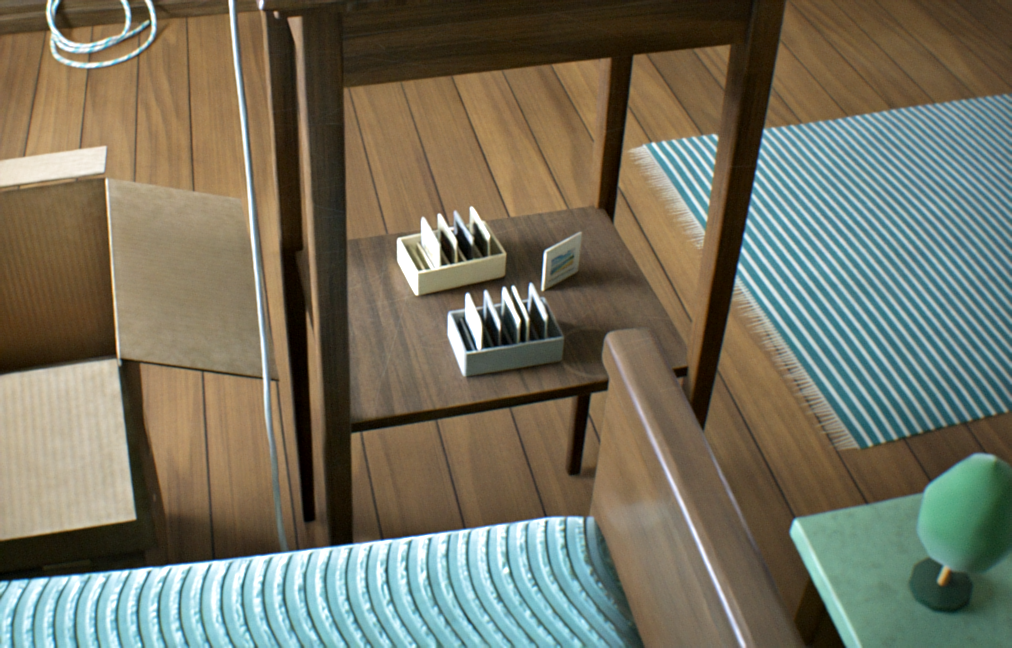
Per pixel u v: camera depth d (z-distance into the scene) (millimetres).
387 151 2278
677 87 2457
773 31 925
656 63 2542
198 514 1563
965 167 2187
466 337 1152
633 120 2354
